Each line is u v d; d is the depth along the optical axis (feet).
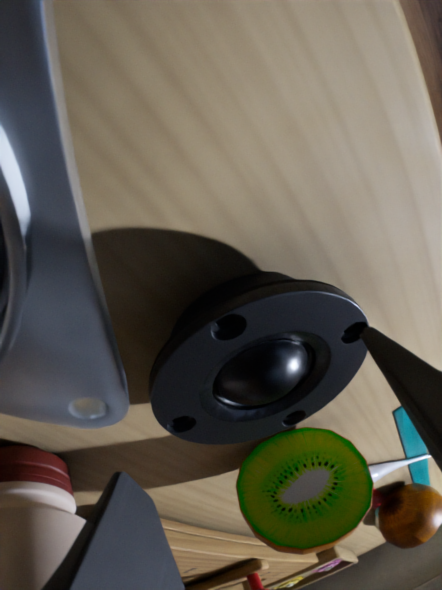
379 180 0.379
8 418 0.434
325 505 0.520
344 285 0.453
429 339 0.584
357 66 0.302
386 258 0.447
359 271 0.447
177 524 0.708
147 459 0.560
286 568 1.037
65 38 0.235
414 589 1.499
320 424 0.637
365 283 0.462
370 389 0.617
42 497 0.420
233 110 0.301
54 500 0.430
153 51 0.258
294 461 0.574
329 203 0.380
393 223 0.418
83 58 0.247
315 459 0.571
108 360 0.199
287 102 0.308
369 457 0.808
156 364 0.361
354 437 0.714
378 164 0.367
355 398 0.620
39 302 0.168
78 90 0.260
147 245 0.353
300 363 0.403
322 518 0.507
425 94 0.335
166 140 0.302
